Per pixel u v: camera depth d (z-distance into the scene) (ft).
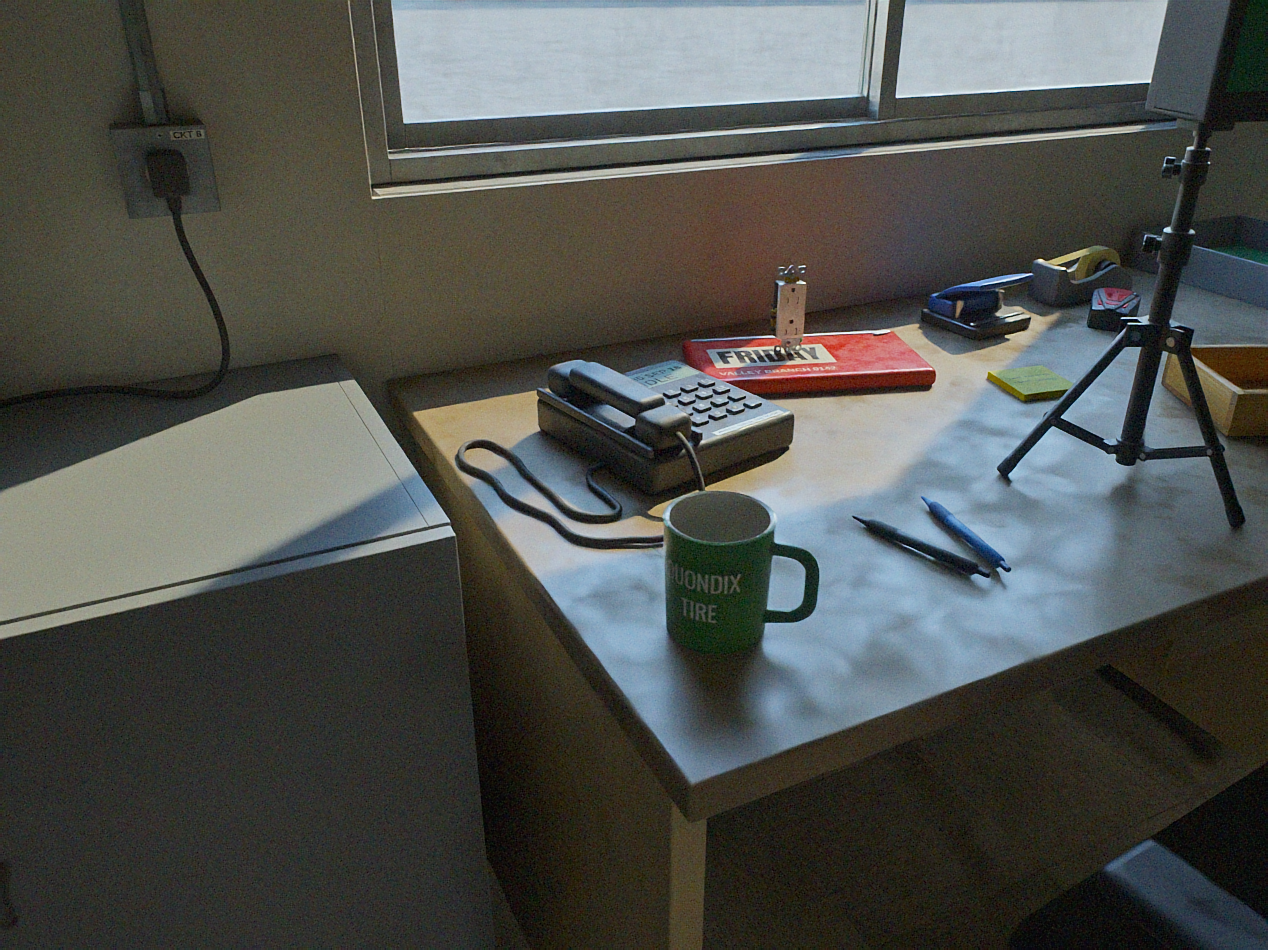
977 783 5.541
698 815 2.140
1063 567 2.868
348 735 2.848
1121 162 5.405
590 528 3.030
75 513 2.807
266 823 2.843
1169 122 5.647
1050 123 5.337
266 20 3.366
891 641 2.552
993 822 5.294
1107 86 5.442
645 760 2.293
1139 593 2.756
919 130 4.977
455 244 3.959
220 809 2.757
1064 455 3.506
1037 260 5.018
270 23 3.374
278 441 3.225
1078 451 3.535
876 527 3.002
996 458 3.479
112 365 3.579
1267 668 4.948
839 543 2.970
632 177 4.179
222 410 3.433
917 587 2.770
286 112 3.504
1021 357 4.346
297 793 2.849
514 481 3.290
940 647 2.533
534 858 3.732
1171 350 3.102
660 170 4.285
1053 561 2.896
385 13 3.817
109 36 3.191
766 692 2.372
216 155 3.460
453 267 3.992
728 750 2.200
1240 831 3.197
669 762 2.174
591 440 3.367
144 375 3.640
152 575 2.537
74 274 3.413
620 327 4.439
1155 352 3.163
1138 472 3.397
